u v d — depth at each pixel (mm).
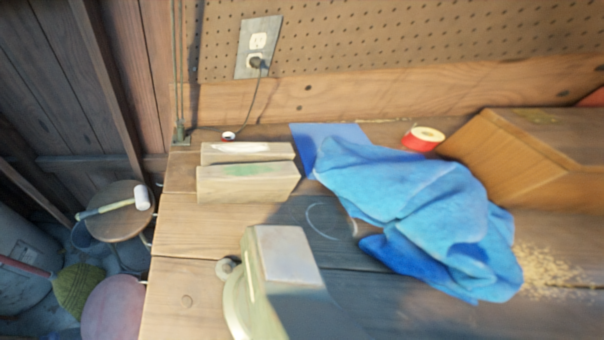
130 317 725
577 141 301
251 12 405
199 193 408
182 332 292
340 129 548
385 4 374
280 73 488
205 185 386
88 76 672
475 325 259
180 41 397
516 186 330
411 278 301
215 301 313
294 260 235
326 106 553
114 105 650
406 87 493
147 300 327
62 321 1073
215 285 329
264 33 420
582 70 428
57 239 1428
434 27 391
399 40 413
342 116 571
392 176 354
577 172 282
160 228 414
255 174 369
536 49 400
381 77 482
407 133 485
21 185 908
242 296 288
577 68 427
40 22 564
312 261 232
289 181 366
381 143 498
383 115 555
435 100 509
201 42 456
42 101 770
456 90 486
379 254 307
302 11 395
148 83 667
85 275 1034
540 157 308
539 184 307
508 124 345
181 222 418
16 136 902
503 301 271
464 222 277
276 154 398
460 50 414
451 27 389
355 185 367
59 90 724
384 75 478
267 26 412
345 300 293
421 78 474
